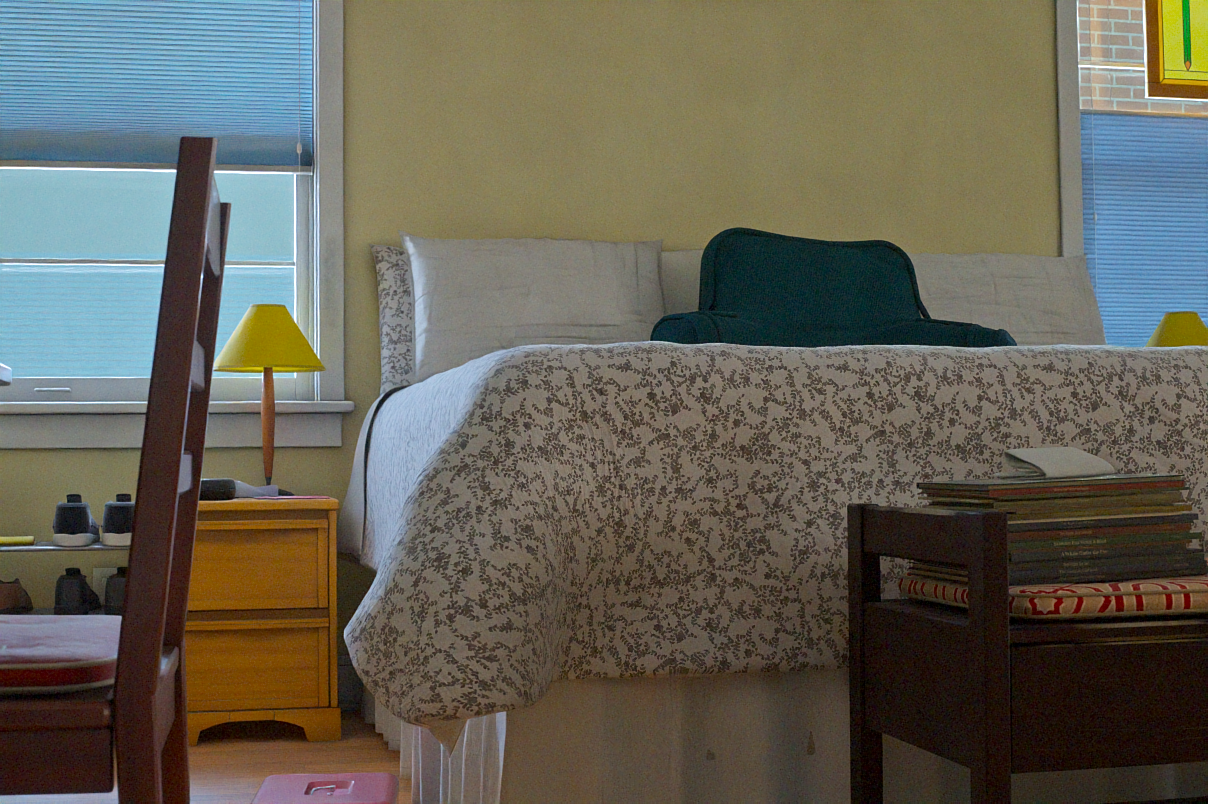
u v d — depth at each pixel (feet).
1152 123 16.471
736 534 8.129
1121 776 8.695
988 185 16.013
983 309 14.783
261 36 14.712
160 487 4.504
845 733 8.287
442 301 13.848
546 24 15.166
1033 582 6.975
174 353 4.521
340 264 14.650
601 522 7.945
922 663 7.164
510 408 7.913
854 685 7.891
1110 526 7.111
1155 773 8.618
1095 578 7.036
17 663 4.499
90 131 14.370
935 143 15.914
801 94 15.650
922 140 15.887
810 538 8.138
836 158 15.700
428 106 14.917
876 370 8.365
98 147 14.376
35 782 4.449
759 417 8.192
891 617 7.498
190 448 5.748
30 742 4.450
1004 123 16.070
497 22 15.072
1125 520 7.096
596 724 8.042
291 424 14.523
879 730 7.633
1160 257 16.444
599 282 14.147
